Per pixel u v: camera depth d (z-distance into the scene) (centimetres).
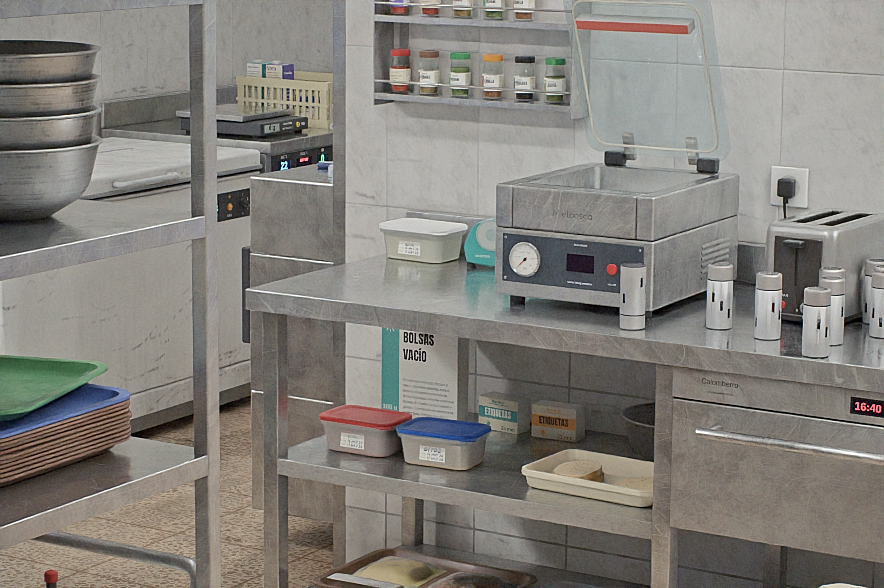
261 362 586.1
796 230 447.4
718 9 488.8
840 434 418.6
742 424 428.8
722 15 488.6
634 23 471.2
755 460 428.5
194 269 315.4
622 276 442.7
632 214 450.6
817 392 419.8
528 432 514.2
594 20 475.9
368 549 559.3
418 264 515.4
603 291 456.4
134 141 758.5
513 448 499.9
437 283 491.9
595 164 496.9
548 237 460.8
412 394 522.1
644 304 443.7
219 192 723.7
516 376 529.4
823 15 476.6
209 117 311.3
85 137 306.1
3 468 298.1
